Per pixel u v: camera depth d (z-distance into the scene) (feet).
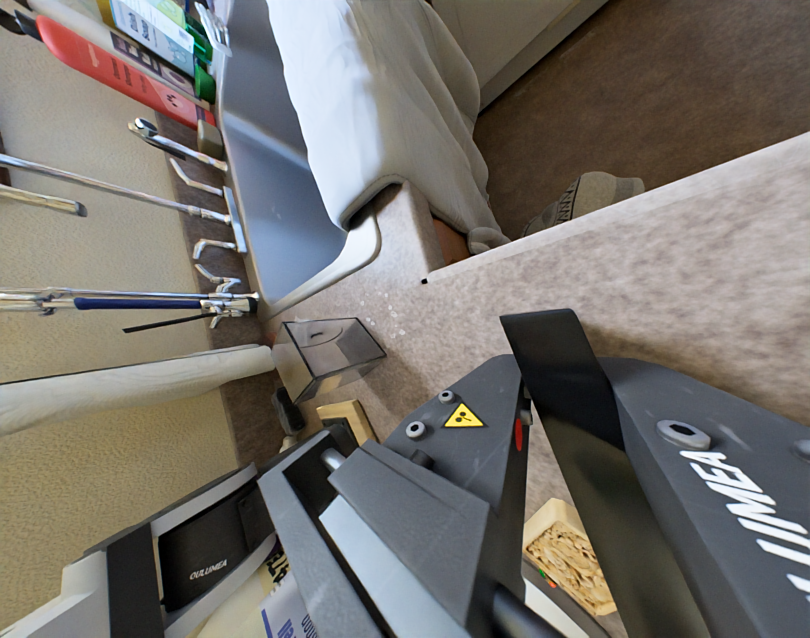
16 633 0.294
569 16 1.999
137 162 1.353
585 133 2.236
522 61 2.304
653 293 0.255
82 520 0.932
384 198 0.531
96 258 1.133
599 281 0.285
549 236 0.315
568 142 2.337
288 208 1.740
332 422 0.859
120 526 1.001
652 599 0.165
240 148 1.541
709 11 1.665
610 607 0.299
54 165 1.097
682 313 0.242
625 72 1.993
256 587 0.753
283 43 0.573
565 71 2.265
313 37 0.481
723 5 1.623
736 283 0.216
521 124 2.599
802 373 0.200
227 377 1.083
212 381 1.035
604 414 0.171
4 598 0.780
